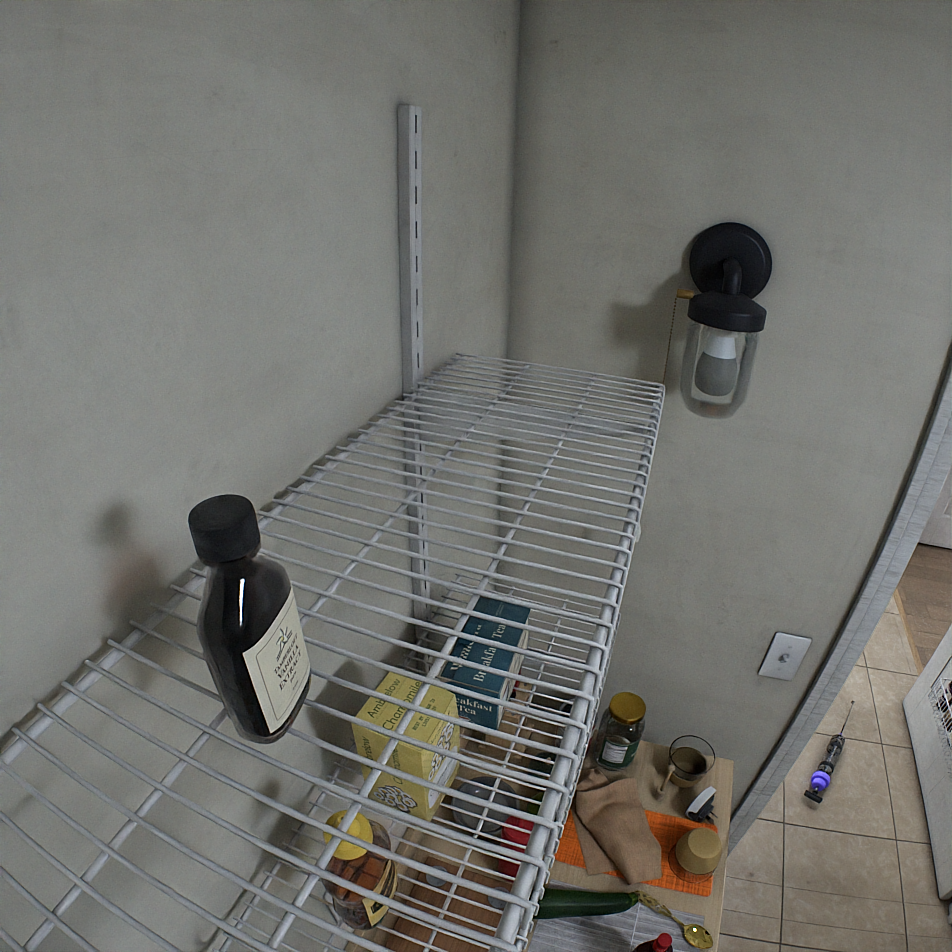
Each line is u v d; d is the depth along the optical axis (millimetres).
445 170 562
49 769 239
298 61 320
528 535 1050
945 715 1646
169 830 333
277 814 472
